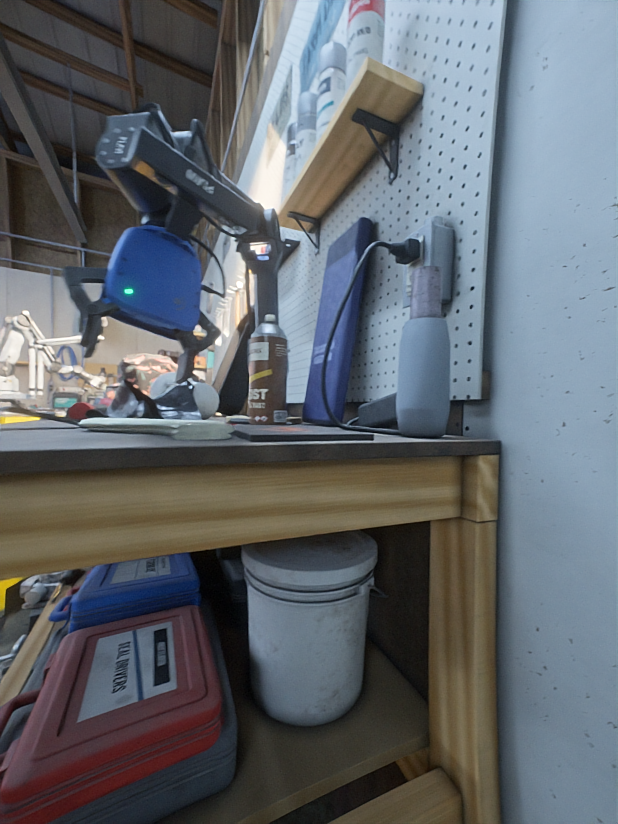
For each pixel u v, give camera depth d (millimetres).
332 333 502
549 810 447
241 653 718
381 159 728
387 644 725
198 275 457
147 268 414
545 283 444
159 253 425
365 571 579
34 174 4294
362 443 403
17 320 1852
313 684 559
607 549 383
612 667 382
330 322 779
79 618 615
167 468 346
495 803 492
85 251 4482
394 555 706
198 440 378
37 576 1443
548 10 465
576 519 408
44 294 4230
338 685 573
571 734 420
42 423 629
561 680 426
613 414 378
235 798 471
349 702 590
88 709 443
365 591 580
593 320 396
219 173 533
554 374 431
